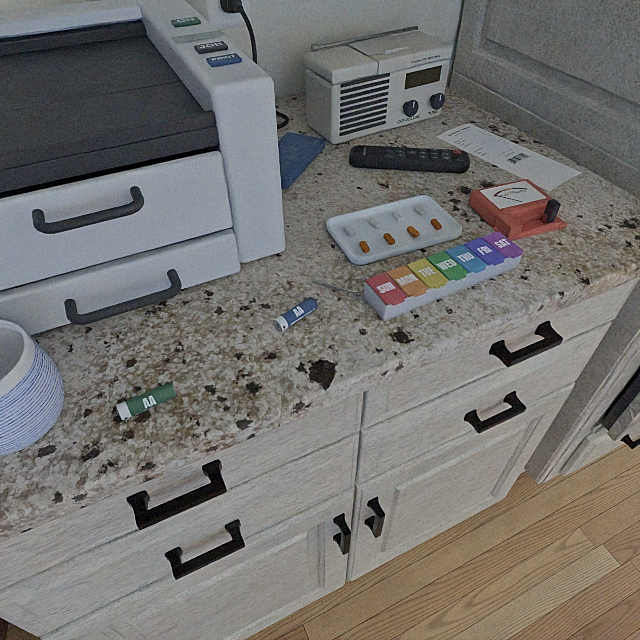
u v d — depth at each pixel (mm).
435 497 939
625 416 974
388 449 681
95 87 499
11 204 391
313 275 549
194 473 500
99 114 453
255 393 438
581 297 548
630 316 819
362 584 1169
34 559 474
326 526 774
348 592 1157
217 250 507
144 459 394
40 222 388
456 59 992
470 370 630
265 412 425
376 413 605
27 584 508
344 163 725
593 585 1164
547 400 853
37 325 472
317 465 622
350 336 485
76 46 588
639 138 711
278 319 482
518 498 1313
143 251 473
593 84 749
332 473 651
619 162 750
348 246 581
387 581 1173
